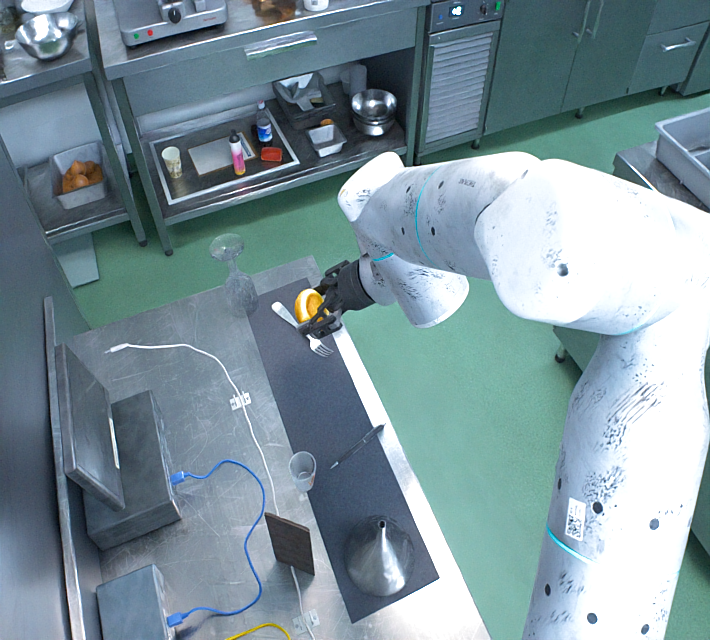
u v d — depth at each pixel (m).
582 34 2.670
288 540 0.833
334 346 1.177
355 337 2.337
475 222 0.451
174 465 1.026
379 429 1.050
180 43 2.034
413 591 0.888
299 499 0.985
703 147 1.599
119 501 0.857
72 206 2.529
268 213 2.808
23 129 2.622
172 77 2.089
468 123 2.853
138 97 2.084
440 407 2.133
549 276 0.344
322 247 2.660
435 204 0.517
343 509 0.969
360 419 1.073
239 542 0.942
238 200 2.589
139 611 0.817
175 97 2.145
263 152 2.708
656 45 3.014
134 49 2.019
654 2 2.792
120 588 0.837
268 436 1.058
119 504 0.857
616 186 0.351
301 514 0.969
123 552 0.931
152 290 2.508
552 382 2.195
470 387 2.185
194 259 2.621
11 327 0.891
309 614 0.857
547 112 3.025
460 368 2.239
